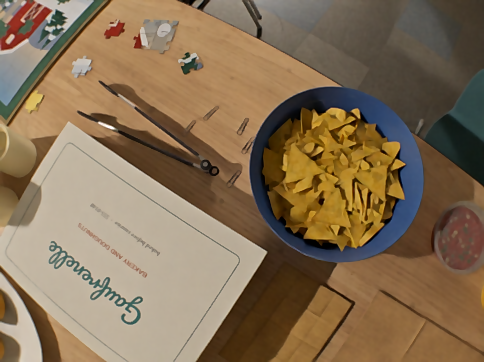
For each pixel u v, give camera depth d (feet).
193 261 1.515
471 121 2.715
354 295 1.691
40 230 1.555
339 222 1.578
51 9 2.113
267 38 4.751
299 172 1.629
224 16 4.856
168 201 1.574
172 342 1.437
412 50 4.692
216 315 1.462
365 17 4.825
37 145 1.909
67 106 1.957
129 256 1.524
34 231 1.555
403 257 1.724
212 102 1.931
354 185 1.624
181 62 1.993
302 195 1.627
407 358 1.587
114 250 1.529
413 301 1.670
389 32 4.763
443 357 1.574
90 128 1.919
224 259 1.515
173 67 1.987
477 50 4.709
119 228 1.552
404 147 1.634
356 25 4.790
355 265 1.725
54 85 1.995
